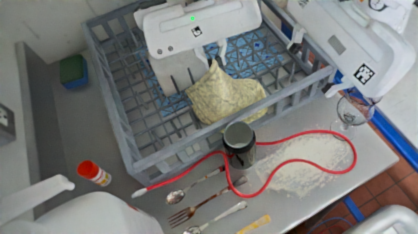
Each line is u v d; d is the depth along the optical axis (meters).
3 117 0.453
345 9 0.338
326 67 0.597
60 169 0.598
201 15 0.438
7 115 0.468
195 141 0.540
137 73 0.766
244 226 0.534
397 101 0.725
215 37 0.453
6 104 0.564
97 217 0.349
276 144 0.619
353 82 0.355
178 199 0.570
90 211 0.349
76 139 0.669
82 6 0.743
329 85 0.390
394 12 0.783
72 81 0.737
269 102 0.568
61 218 0.318
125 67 0.775
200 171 0.601
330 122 0.637
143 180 0.559
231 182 0.582
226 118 0.550
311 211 0.538
